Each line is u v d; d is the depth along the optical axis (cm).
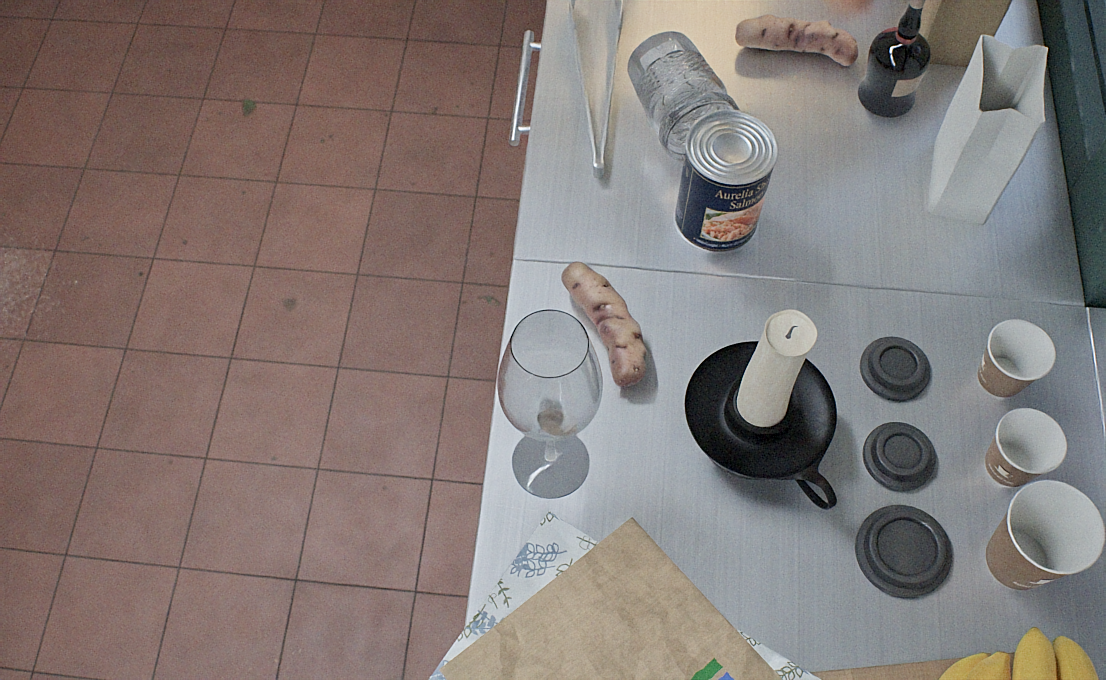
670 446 103.8
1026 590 97.4
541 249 113.8
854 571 98.3
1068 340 109.1
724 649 94.6
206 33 246.7
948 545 98.6
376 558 191.1
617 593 97.1
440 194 226.3
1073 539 94.5
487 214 224.0
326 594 188.1
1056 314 110.5
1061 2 123.6
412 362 208.6
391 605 187.3
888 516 99.0
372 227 222.5
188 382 206.5
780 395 94.8
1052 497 94.1
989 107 114.2
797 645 95.2
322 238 221.3
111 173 228.7
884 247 114.1
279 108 236.6
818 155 119.5
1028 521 98.0
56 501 195.5
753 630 95.9
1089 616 96.3
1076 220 115.3
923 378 106.2
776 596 97.2
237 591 188.2
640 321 110.0
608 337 105.3
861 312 110.5
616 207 116.2
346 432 201.9
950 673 91.1
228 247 220.3
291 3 250.8
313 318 212.9
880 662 94.5
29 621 185.4
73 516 194.2
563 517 100.6
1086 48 120.4
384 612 186.7
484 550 99.1
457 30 246.9
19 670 181.6
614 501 101.3
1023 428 101.2
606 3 129.6
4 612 186.1
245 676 181.6
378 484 197.3
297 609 186.8
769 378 92.1
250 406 204.3
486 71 241.4
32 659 182.4
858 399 106.1
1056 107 122.8
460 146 231.9
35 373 207.2
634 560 98.5
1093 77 118.4
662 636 95.3
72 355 209.0
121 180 227.9
